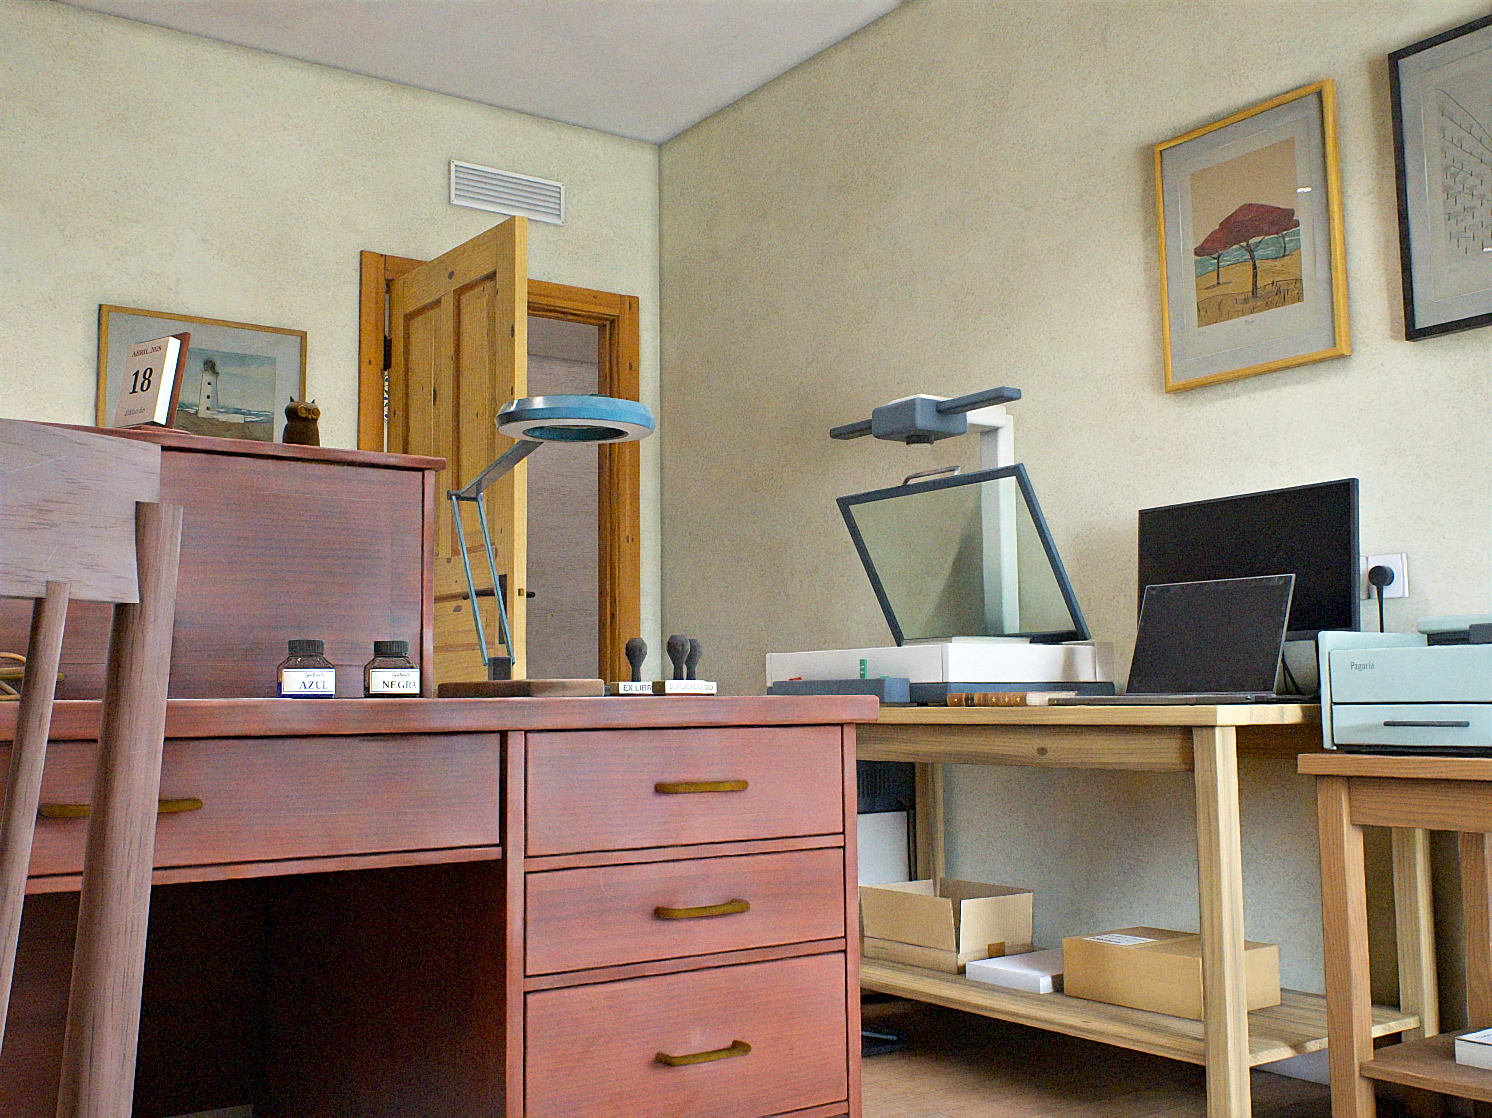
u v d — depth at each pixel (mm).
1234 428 3204
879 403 4166
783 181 4585
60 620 669
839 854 1631
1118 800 3414
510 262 3957
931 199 4028
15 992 1789
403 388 4459
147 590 705
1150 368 3396
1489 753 2403
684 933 1510
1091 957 2894
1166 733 2547
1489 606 2735
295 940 1866
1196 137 3283
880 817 3868
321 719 1296
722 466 4784
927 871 3800
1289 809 3053
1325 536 2855
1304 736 2959
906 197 4112
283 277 4399
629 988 1469
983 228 3860
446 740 1393
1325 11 3070
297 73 4476
